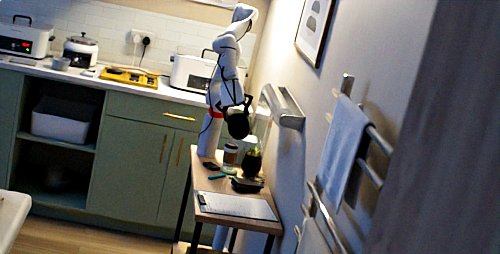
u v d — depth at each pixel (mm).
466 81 972
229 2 4281
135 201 4020
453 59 1020
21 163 4253
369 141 1735
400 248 1082
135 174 3972
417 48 1736
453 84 1008
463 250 900
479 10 965
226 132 3950
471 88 955
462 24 1009
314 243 1909
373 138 1639
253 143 3349
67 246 3772
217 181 3084
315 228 1984
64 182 4080
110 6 4223
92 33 4260
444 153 1000
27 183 4161
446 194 973
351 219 1984
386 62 1952
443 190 984
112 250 3862
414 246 1037
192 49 4176
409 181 1095
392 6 1989
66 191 4195
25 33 3855
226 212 2755
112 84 3787
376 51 2060
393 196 1142
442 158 1004
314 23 2895
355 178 1784
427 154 1052
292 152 2892
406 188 1101
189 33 4320
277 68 3608
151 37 4268
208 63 3965
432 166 1029
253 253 3265
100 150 3910
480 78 935
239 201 2903
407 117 1144
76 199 4119
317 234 1943
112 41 4288
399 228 1099
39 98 4344
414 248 1036
